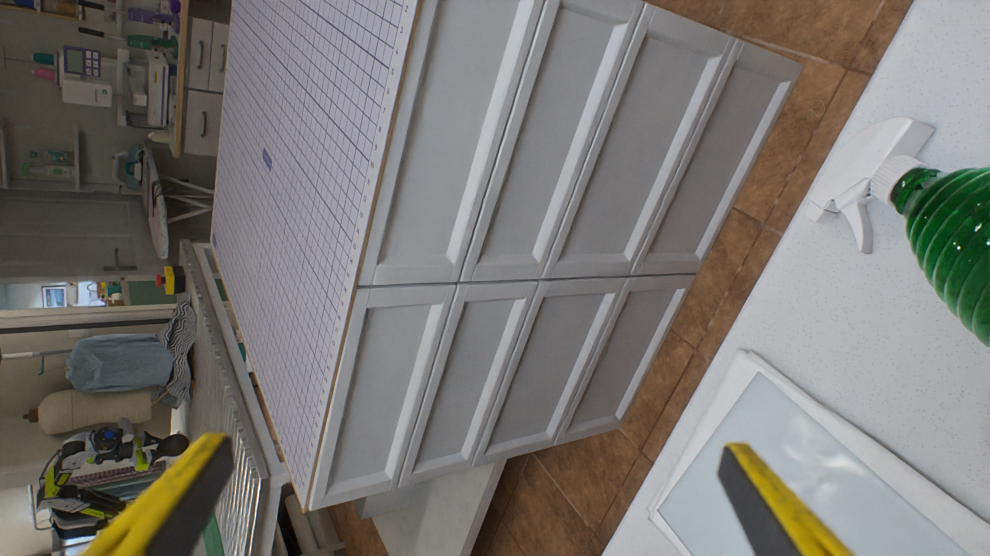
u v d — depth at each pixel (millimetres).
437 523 1939
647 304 1345
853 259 410
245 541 1271
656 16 887
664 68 974
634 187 1098
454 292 981
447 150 834
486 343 1110
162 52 3290
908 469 376
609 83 908
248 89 1320
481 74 798
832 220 421
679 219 1232
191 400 1835
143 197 3369
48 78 3040
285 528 3766
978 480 355
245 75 1340
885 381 396
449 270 940
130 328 4168
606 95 918
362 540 3058
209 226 3682
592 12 825
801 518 91
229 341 1566
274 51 1144
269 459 1257
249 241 1345
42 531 4349
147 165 3210
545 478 1834
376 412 1048
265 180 1220
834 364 422
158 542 82
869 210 401
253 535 1268
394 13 718
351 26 828
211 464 98
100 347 3880
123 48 3282
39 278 2807
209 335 1551
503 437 1316
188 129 3131
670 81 998
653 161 1087
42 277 2811
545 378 1281
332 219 908
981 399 353
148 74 3097
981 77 348
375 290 882
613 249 1165
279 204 1140
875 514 392
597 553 1656
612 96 926
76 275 2895
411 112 757
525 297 1078
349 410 1009
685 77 1012
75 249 3069
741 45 1023
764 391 455
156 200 2960
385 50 741
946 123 364
